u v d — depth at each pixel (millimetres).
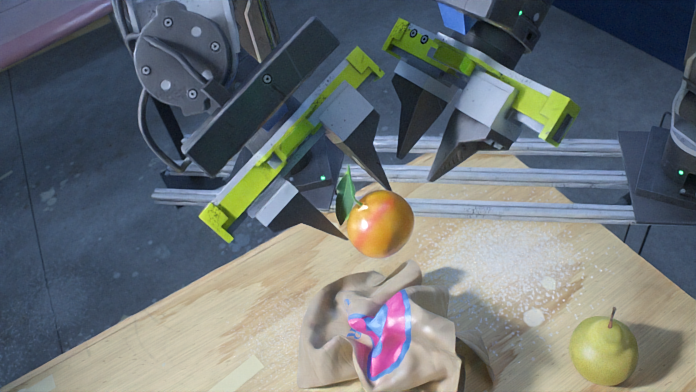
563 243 765
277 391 680
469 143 424
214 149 354
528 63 2529
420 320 593
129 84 2951
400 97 462
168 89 359
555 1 2810
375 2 3137
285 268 812
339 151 930
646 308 675
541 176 830
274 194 443
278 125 425
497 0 325
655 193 748
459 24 395
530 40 410
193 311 783
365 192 893
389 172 887
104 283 2010
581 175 823
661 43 2354
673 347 633
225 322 763
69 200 2367
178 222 2171
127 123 2698
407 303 612
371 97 2529
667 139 756
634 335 653
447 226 819
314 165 894
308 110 428
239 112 356
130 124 2688
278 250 838
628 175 796
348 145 447
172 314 785
